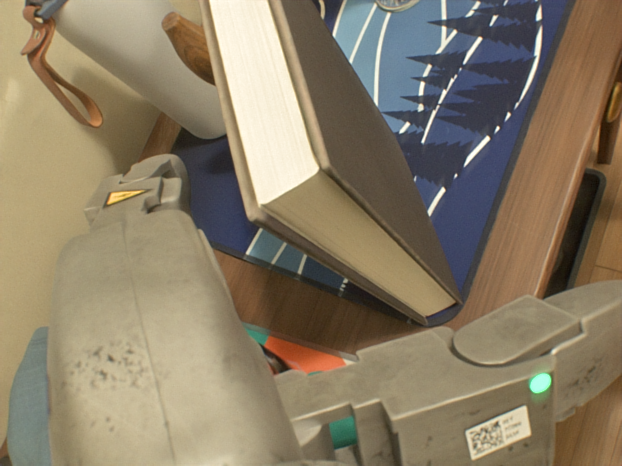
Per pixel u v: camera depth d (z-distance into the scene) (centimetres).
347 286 36.5
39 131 45.8
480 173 34.8
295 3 20.1
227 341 9.0
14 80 43.1
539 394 9.7
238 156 15.8
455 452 9.8
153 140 51.6
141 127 54.7
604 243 103.0
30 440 34.6
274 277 40.0
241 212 43.0
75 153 49.2
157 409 7.8
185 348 8.6
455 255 33.8
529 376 9.5
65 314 9.2
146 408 7.9
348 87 24.3
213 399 8.0
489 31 38.0
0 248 45.6
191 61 30.8
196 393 8.1
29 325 49.8
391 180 24.6
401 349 10.8
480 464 10.0
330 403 9.7
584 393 11.4
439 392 9.5
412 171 37.1
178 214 12.4
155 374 8.2
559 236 32.1
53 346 8.8
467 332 11.0
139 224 11.8
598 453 92.7
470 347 10.5
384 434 9.9
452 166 35.9
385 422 9.8
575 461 93.8
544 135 34.2
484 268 33.1
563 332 10.6
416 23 41.2
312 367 35.9
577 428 95.3
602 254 102.6
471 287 33.1
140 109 54.0
